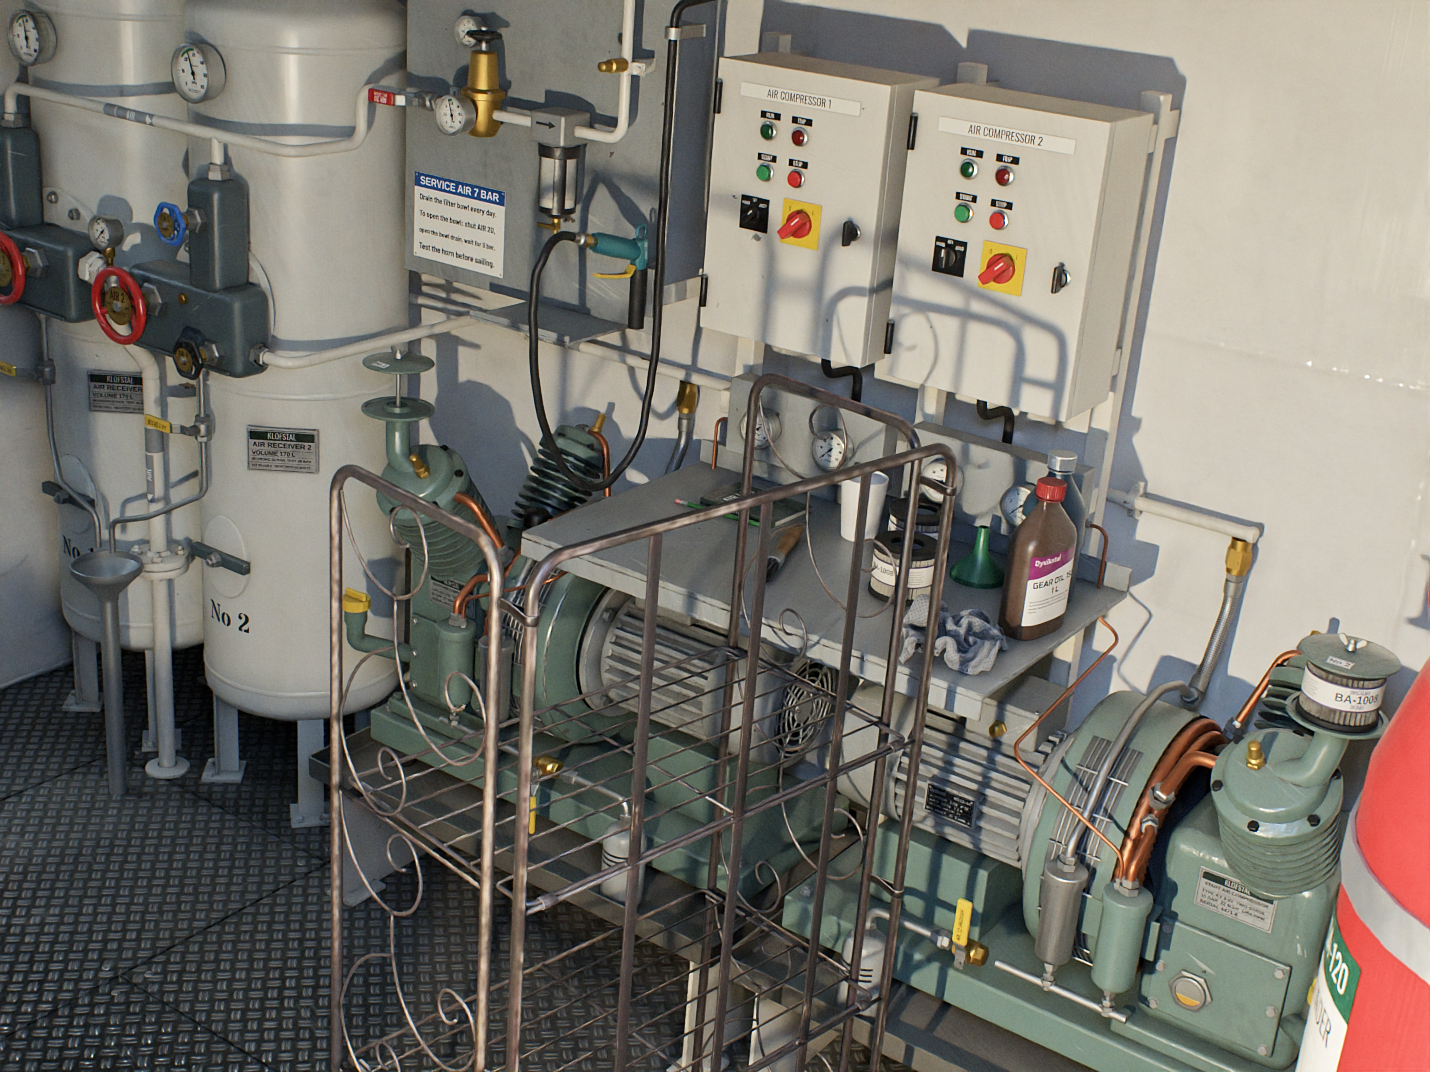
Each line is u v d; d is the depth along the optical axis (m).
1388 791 1.441
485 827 1.902
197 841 3.600
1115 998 2.721
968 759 2.758
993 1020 2.734
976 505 2.831
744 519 2.476
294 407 3.358
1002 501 2.764
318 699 3.590
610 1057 3.079
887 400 3.110
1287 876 2.406
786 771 3.458
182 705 4.113
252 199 3.220
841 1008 2.771
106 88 3.405
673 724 3.083
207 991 3.163
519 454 3.643
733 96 2.771
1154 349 2.807
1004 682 2.458
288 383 3.340
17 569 4.058
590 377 3.482
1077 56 2.755
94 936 3.286
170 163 3.488
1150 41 2.684
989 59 2.839
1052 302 2.555
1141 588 2.927
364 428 3.436
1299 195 2.618
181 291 3.234
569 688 3.112
